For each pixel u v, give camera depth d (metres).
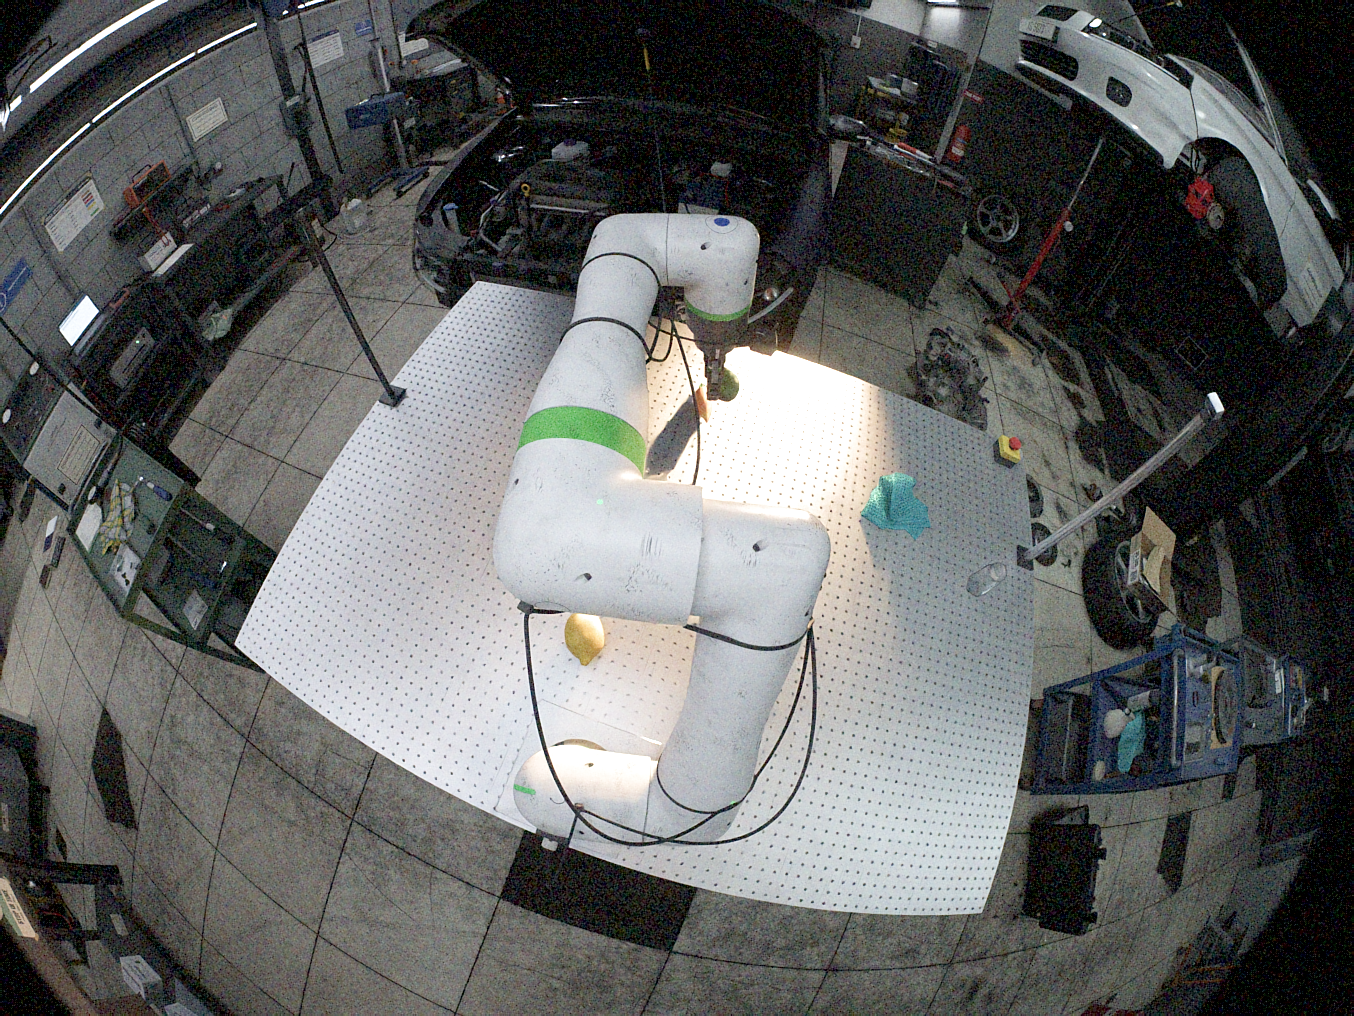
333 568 0.938
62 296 1.062
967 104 2.363
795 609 0.374
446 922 1.096
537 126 1.913
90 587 1.512
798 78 1.099
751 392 1.197
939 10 2.472
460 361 1.232
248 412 2.101
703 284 0.590
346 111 2.514
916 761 0.764
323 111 2.203
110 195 1.098
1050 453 2.090
